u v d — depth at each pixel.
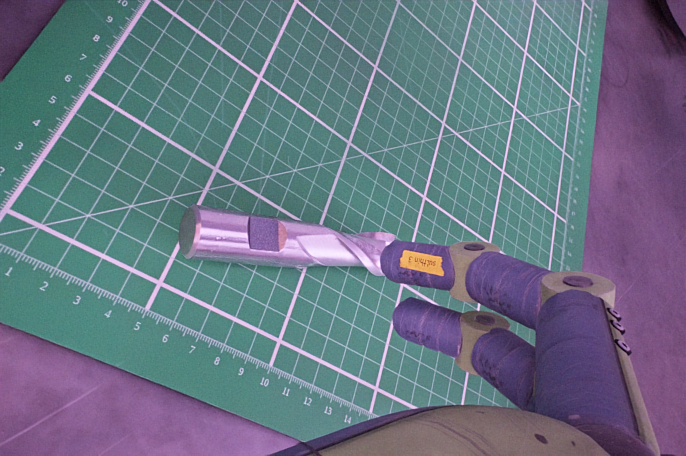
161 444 0.182
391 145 0.276
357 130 0.265
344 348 0.229
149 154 0.201
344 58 0.272
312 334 0.222
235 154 0.222
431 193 0.285
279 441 0.206
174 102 0.212
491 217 0.309
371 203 0.259
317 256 0.215
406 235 0.267
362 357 0.234
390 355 0.243
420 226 0.274
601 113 0.421
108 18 0.205
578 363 0.097
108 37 0.203
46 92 0.186
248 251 0.196
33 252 0.172
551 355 0.105
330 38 0.269
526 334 0.301
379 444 0.060
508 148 0.335
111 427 0.175
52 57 0.190
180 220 0.201
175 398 0.188
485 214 0.307
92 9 0.202
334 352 0.226
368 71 0.279
